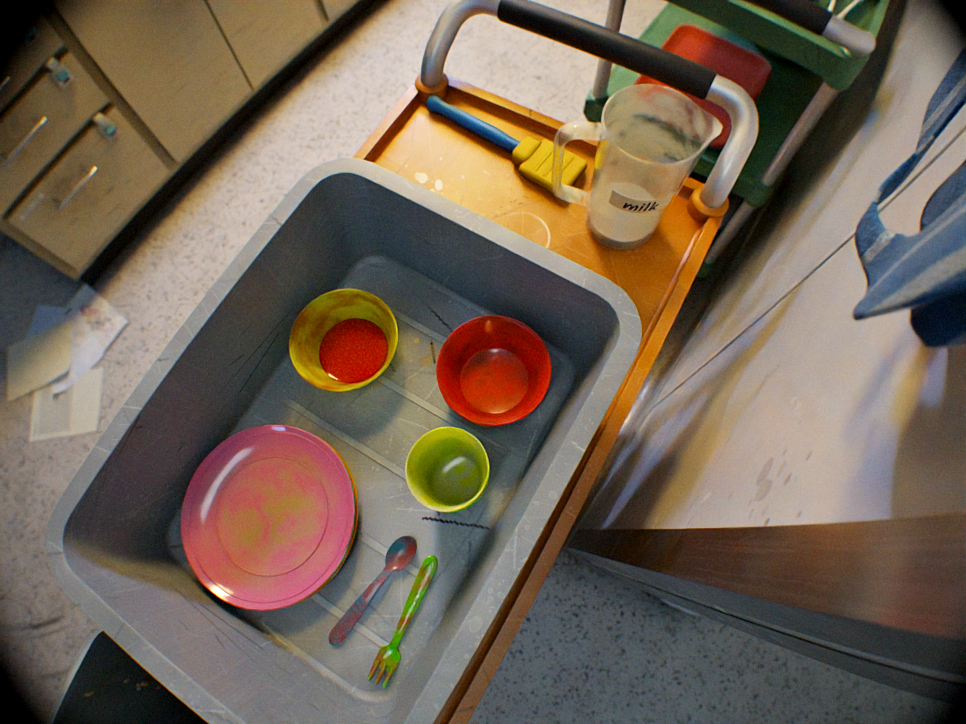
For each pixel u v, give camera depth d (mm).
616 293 464
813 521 286
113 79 1264
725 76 1156
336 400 573
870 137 667
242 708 373
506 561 395
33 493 1424
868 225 254
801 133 886
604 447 539
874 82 841
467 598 426
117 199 1490
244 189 1746
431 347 590
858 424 300
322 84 1892
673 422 907
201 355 478
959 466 193
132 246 1688
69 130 1235
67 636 1292
